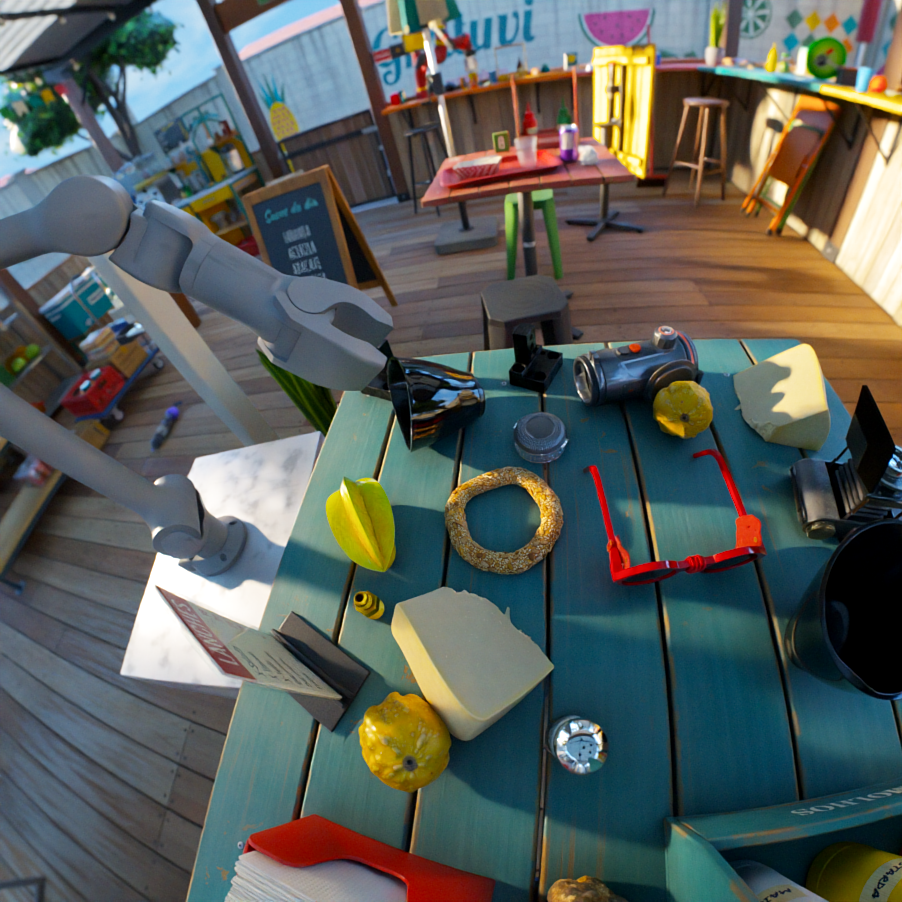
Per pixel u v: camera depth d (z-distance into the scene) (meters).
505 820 0.225
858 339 1.286
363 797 0.252
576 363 0.427
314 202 1.449
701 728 0.229
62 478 1.804
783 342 0.435
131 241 0.261
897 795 0.130
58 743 0.976
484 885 0.189
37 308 2.752
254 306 0.318
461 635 0.281
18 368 2.391
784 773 0.192
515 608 0.323
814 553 0.277
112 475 0.379
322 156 3.400
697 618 0.278
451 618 0.293
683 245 2.014
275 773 0.272
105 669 1.143
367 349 0.362
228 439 1.793
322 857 0.182
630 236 2.194
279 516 0.567
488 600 0.330
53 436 0.316
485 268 2.261
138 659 0.461
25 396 2.720
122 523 1.618
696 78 2.304
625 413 0.430
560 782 0.233
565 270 2.056
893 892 0.086
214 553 0.520
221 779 0.273
